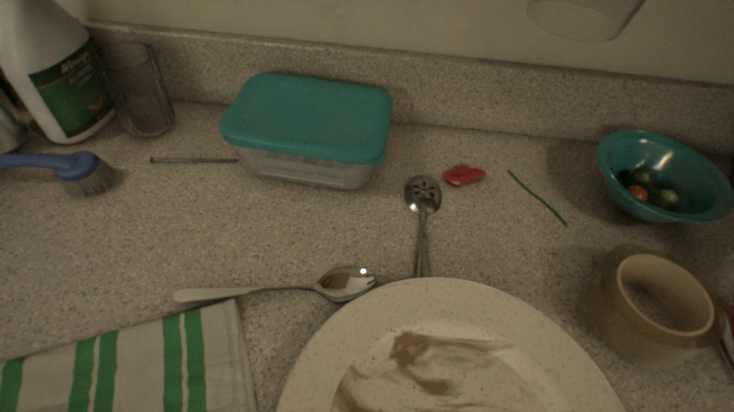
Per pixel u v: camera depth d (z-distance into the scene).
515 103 0.540
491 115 0.557
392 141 0.550
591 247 0.453
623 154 0.514
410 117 0.570
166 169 0.487
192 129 0.538
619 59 0.505
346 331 0.342
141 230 0.426
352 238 0.438
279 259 0.414
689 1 0.450
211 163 0.499
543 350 0.344
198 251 0.414
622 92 0.517
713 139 0.560
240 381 0.332
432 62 0.505
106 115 0.527
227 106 0.576
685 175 0.495
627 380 0.357
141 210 0.443
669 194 0.472
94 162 0.439
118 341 0.343
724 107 0.522
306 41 0.513
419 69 0.514
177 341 0.348
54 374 0.325
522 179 0.518
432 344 0.354
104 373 0.329
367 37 0.508
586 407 0.316
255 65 0.526
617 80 0.505
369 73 0.523
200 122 0.548
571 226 0.471
